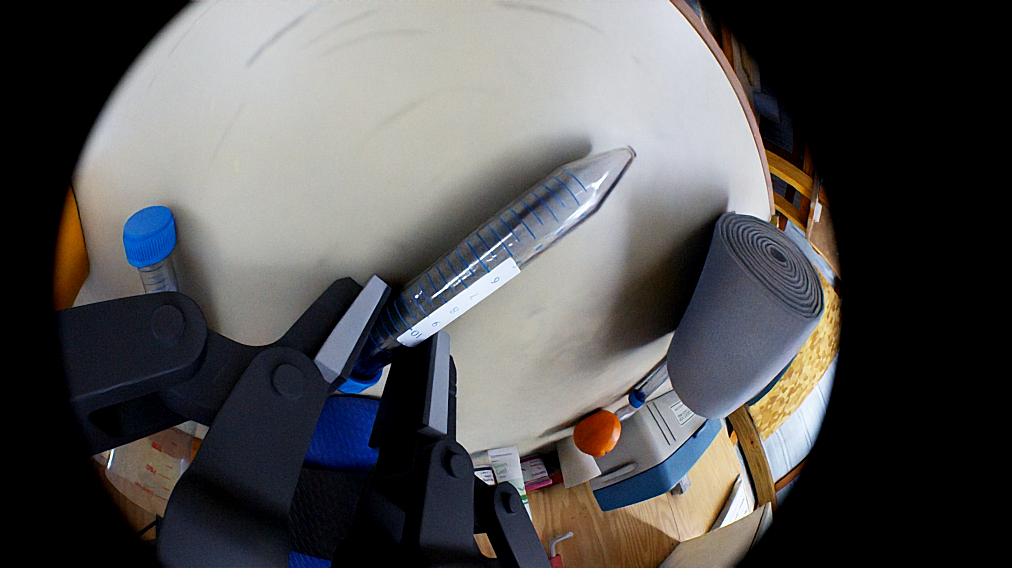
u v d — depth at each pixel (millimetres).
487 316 89
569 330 103
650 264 82
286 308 74
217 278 60
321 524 55
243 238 54
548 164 54
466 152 51
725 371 58
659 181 56
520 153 52
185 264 53
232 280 62
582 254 75
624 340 122
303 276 67
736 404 55
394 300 62
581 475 229
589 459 244
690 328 90
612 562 192
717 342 64
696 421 242
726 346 57
